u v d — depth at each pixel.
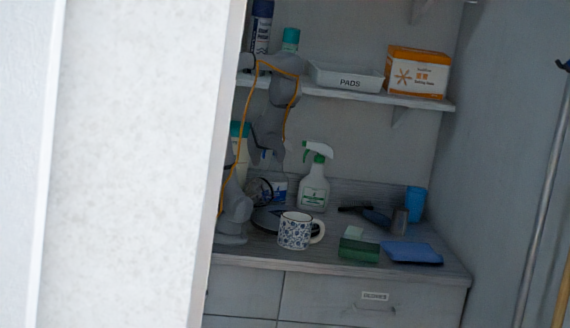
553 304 2.291
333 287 2.743
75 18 0.778
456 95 3.098
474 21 3.010
